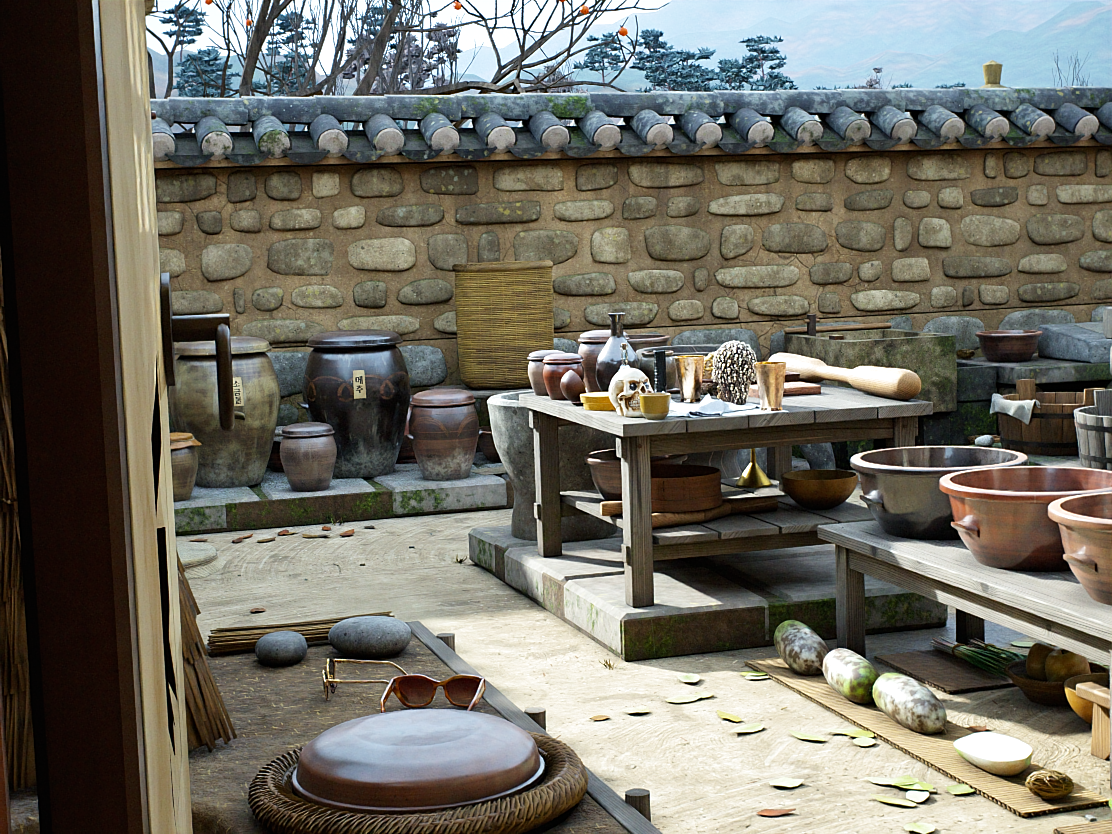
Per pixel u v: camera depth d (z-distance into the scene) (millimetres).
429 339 7819
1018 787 3401
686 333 8107
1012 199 8552
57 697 530
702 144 7937
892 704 3823
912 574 4110
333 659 3102
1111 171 8716
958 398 7958
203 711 2565
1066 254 8685
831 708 3994
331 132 7437
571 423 5303
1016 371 7898
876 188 8349
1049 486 4088
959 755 3613
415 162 7706
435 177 7708
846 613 4427
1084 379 7957
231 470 6972
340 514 6806
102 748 534
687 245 8076
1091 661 4357
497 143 7677
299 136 7639
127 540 544
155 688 647
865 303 8368
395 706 2782
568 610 4933
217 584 5694
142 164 788
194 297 7449
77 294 519
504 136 7669
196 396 6886
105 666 531
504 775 2203
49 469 523
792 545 4705
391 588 5535
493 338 7344
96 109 518
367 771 2180
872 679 3985
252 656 3146
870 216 8354
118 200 578
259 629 3245
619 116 8141
